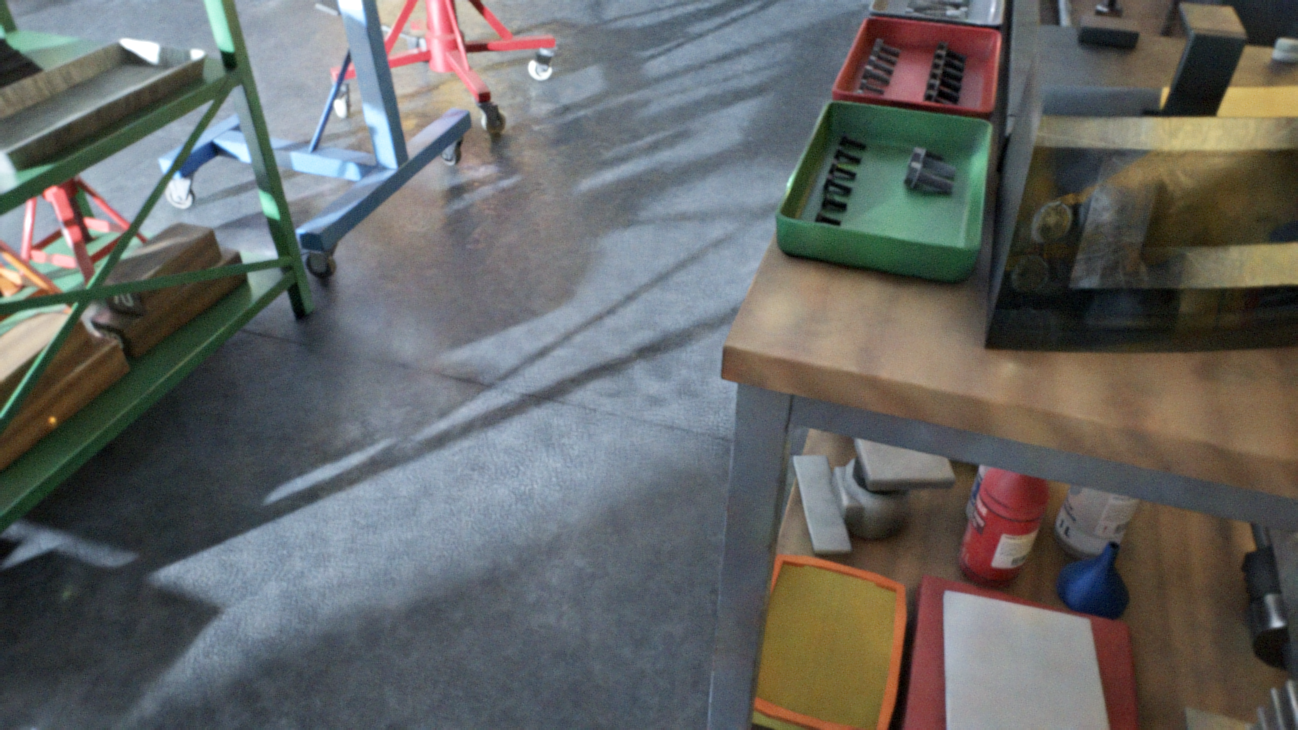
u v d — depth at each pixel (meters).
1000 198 0.733
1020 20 1.033
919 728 1.056
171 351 1.724
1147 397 0.579
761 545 0.735
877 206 0.763
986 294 0.669
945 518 1.361
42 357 1.409
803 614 1.178
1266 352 0.617
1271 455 0.539
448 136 2.459
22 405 1.474
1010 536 1.191
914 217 0.749
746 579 0.766
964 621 1.161
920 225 0.739
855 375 0.597
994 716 1.056
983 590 1.209
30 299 1.368
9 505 1.415
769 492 0.698
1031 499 1.158
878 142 0.859
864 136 0.863
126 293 1.536
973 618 1.165
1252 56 0.654
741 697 0.869
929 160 0.803
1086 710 1.066
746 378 0.626
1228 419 0.563
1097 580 1.211
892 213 0.754
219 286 1.846
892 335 0.628
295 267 1.953
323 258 2.092
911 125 0.847
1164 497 0.590
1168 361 0.608
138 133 1.500
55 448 1.515
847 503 1.295
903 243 0.663
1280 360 0.610
